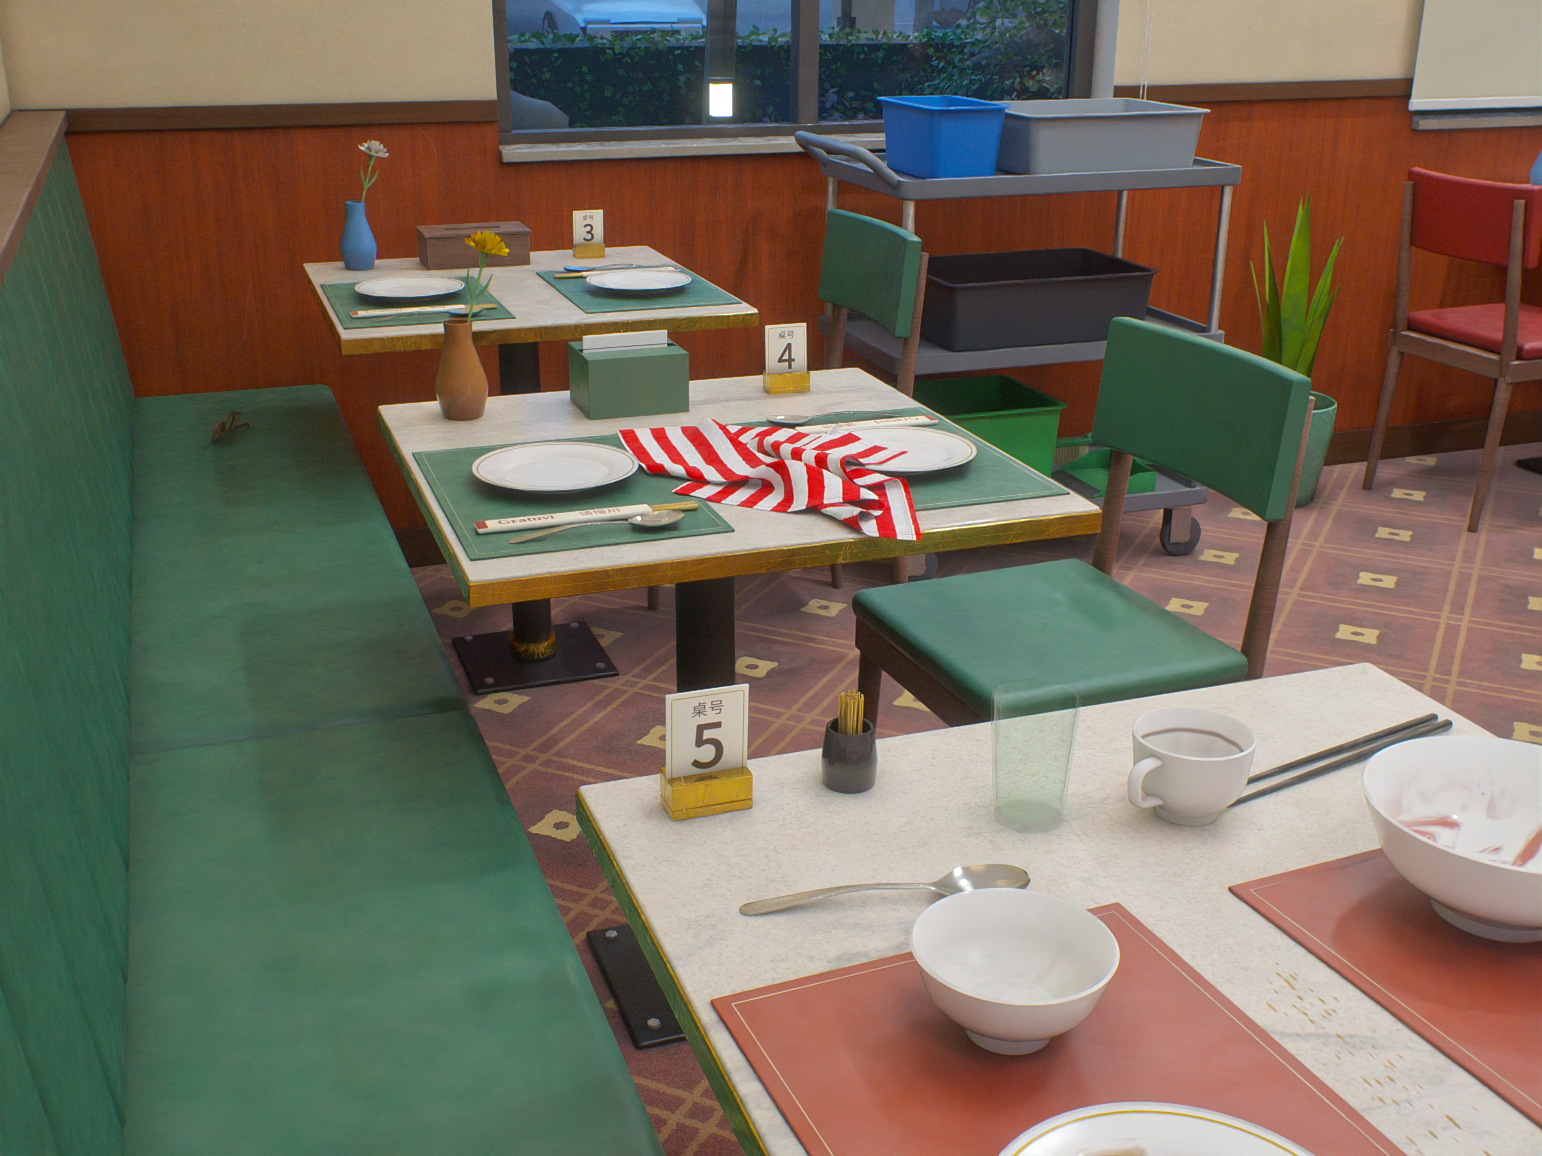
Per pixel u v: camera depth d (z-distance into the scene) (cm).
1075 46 403.7
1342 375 451.1
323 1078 134.6
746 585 369.0
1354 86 420.1
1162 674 210.8
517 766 286.2
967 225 398.3
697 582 204.4
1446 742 110.3
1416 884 100.9
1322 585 370.7
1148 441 235.1
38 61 320.4
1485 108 449.6
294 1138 127.8
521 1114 130.6
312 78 337.9
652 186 369.2
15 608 134.5
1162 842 113.4
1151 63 400.4
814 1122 85.5
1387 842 101.8
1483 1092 88.6
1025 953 95.7
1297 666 328.3
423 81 345.4
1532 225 379.1
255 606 231.7
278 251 347.0
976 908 96.0
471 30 345.2
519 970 149.0
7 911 104.5
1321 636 342.8
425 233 315.3
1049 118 342.2
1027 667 211.1
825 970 98.9
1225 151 415.4
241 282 346.6
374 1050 138.1
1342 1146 84.0
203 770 185.2
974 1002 86.7
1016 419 365.5
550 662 325.6
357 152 345.7
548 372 375.4
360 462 299.3
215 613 229.2
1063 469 395.1
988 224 400.1
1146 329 233.6
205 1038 139.5
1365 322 447.7
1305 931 102.5
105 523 221.2
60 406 201.7
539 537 171.1
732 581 206.8
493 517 177.1
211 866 165.8
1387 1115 86.8
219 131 335.4
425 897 160.5
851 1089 88.0
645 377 215.9
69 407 211.5
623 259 329.4
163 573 243.9
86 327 265.4
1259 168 420.4
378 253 354.0
